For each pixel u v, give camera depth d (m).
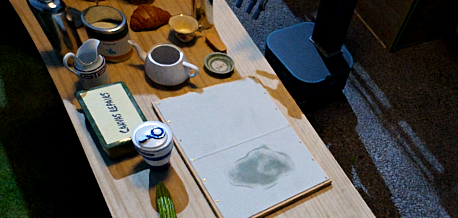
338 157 2.139
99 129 0.927
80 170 1.714
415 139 2.371
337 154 2.149
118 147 0.926
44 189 1.636
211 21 1.280
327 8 1.983
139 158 0.981
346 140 2.221
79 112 1.005
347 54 2.219
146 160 0.920
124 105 0.980
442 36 3.033
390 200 2.077
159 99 1.092
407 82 2.637
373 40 2.782
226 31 1.309
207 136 1.045
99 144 0.973
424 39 2.888
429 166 2.283
